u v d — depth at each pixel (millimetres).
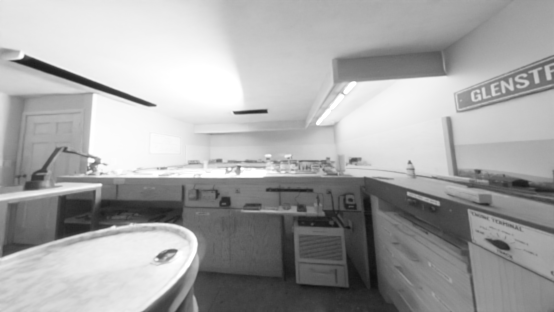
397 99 1765
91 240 663
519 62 832
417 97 1493
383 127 2048
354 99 2316
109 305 369
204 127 3911
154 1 810
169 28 981
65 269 492
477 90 1004
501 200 582
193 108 2619
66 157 1904
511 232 410
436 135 1292
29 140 1989
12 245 1846
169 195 1407
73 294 401
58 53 1197
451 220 570
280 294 1137
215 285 1226
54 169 1917
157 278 449
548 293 369
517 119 848
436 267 656
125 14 880
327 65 1419
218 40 1090
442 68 1226
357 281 1242
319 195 1266
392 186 894
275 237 1265
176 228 720
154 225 756
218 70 1471
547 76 732
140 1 808
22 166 1967
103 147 2004
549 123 745
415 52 1256
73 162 1879
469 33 1051
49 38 1046
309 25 976
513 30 849
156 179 1454
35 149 1970
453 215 562
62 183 1462
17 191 1096
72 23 933
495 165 939
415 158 1518
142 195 1440
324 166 1558
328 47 1180
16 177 1888
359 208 1222
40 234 1850
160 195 1418
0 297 395
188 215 1370
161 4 826
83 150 1874
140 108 2530
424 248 713
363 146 2573
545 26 744
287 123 3664
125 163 2264
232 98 2193
